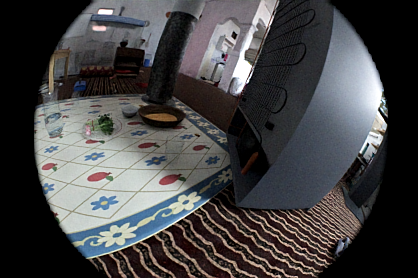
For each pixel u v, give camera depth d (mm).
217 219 327
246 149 548
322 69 158
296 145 239
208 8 2895
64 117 348
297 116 225
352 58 119
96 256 82
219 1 2558
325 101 186
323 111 197
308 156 254
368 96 148
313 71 186
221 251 232
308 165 269
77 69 958
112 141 426
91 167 280
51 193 100
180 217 295
